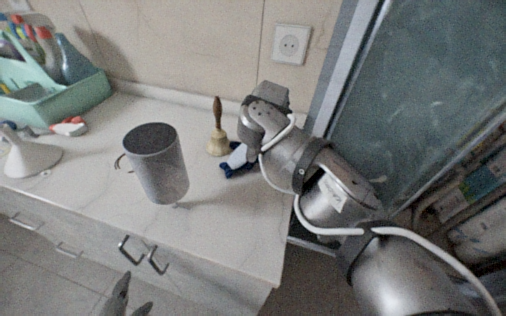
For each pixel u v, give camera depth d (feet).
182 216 1.421
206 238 1.315
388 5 1.446
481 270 3.691
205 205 1.490
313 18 1.586
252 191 1.595
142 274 2.865
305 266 3.851
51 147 1.771
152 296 3.433
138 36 2.134
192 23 1.884
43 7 2.246
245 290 1.712
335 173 0.657
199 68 2.168
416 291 0.415
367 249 0.545
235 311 2.576
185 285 2.415
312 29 1.635
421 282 0.424
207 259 1.232
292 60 1.808
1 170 1.664
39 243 3.996
